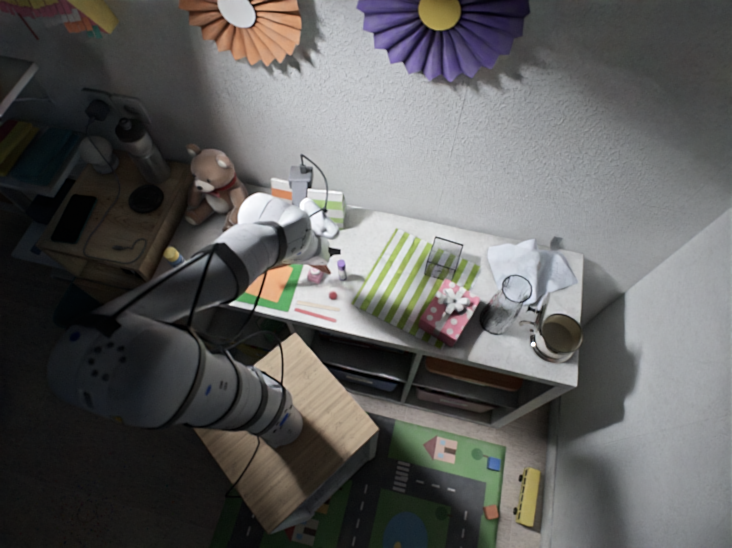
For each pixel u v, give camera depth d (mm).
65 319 1782
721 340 956
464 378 1388
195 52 992
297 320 1190
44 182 1269
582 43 773
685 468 979
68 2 860
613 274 1365
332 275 1245
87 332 398
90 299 1893
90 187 1318
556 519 1577
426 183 1198
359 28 847
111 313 423
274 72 989
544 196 1134
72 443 1772
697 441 961
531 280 1195
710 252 1057
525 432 1801
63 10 866
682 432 1015
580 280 1244
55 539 1633
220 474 1728
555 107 897
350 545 1628
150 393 384
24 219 2205
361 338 1193
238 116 1142
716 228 1054
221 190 1207
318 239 869
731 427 875
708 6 679
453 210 1274
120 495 1695
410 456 1756
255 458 1049
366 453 1568
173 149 1337
